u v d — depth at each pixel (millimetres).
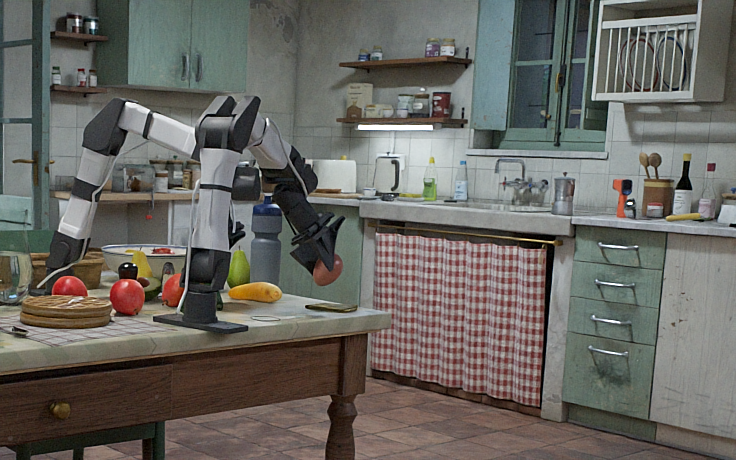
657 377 4321
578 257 4553
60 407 1917
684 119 4736
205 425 4488
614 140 5001
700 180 4702
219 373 2199
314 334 2283
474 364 4991
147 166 5542
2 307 2330
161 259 2694
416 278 5235
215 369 2191
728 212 4145
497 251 4811
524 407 4846
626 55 4679
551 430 4573
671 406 4285
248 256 6042
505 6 5488
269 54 6460
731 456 4180
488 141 5705
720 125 4616
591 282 4515
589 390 4563
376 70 6105
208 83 5844
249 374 2249
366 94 6042
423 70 5845
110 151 2414
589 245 4509
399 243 5248
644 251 4322
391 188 5733
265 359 2270
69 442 2676
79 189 2404
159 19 5593
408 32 5904
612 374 4474
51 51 5578
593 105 5047
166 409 2103
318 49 6442
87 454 4017
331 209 5656
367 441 4313
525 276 4711
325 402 4968
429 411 4847
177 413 2148
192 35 5734
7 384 1882
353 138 6268
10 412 1893
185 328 2130
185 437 4292
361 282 5546
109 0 5603
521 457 4151
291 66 6577
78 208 2412
